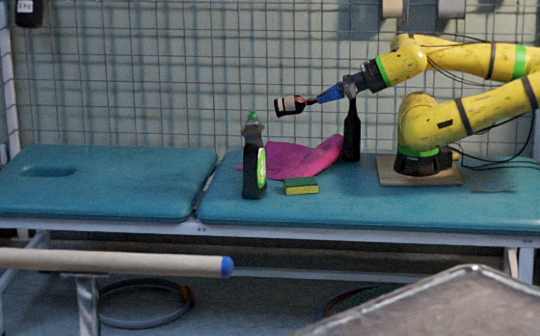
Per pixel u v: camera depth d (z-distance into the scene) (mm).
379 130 4205
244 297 4006
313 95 4192
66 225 3562
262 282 4118
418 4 3991
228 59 4187
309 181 3564
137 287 4094
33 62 4289
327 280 4125
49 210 3532
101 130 4347
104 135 4352
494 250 4295
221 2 4079
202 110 4267
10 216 3560
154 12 4163
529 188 3580
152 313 3900
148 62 4231
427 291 1997
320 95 3527
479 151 4183
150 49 4213
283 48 4147
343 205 3468
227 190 3601
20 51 4281
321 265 4248
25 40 4229
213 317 3866
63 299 4012
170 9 4151
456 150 3663
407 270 4195
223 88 4228
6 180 3718
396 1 3921
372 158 3860
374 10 4057
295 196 3535
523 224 3353
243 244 4419
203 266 2256
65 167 3863
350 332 1859
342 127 4220
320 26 4102
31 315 3900
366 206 3460
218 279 4147
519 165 3778
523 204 3452
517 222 3358
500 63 3527
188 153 3936
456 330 1860
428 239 3422
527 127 4130
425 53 3536
